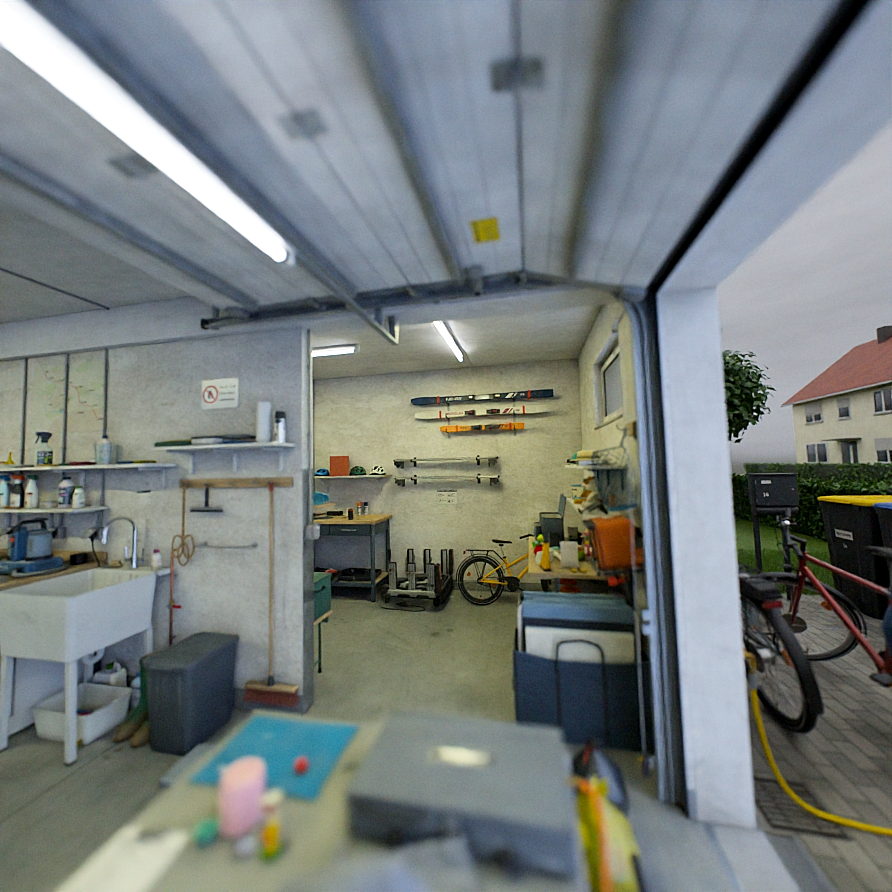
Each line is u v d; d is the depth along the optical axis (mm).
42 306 2671
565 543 2502
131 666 2576
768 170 988
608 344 2846
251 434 2470
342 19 770
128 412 2700
